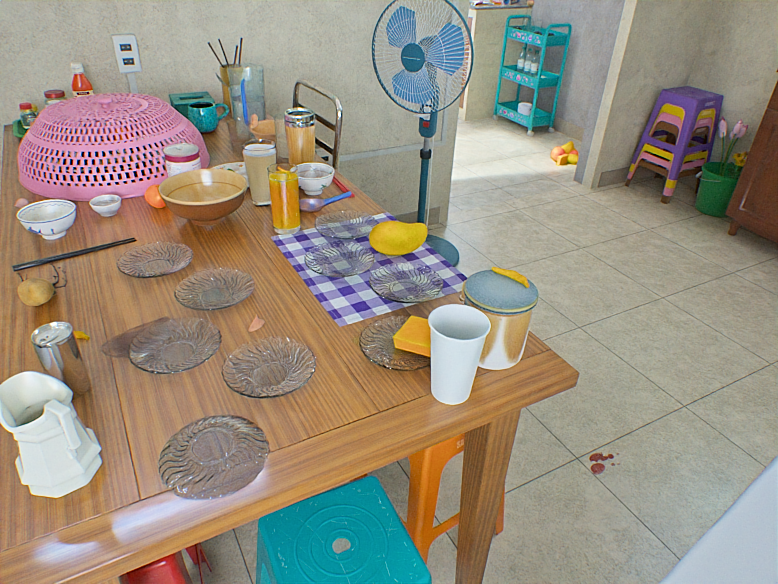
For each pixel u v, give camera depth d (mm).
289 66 2273
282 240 1286
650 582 1422
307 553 977
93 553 650
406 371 929
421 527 1287
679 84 3453
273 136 1735
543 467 1712
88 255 1204
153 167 1461
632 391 2007
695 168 3566
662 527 1554
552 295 2509
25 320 1009
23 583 618
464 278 1171
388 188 2803
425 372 929
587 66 4109
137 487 726
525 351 983
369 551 984
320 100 2407
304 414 841
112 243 1244
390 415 846
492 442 1036
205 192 1410
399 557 977
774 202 2782
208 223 1333
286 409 849
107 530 674
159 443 787
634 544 1508
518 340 912
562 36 4066
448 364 818
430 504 1268
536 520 1559
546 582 1413
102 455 766
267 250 1247
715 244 2971
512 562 1454
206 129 1863
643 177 3729
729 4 3160
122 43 1924
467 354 804
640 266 2751
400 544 997
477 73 4492
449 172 2937
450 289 1139
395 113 2611
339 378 910
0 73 1840
